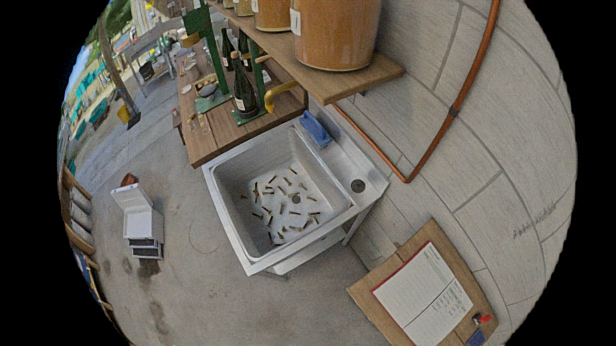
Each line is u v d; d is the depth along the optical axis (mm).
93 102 2969
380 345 1033
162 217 1521
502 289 305
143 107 2408
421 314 384
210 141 875
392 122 554
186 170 1821
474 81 276
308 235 693
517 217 262
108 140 2070
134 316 851
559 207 127
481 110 290
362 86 379
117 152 1936
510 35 149
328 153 870
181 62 1305
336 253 1473
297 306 1244
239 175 972
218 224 1560
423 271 453
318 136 866
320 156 862
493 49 201
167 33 3190
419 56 364
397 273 457
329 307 1243
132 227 1298
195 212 1599
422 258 474
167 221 1524
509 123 238
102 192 1576
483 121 296
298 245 673
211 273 1330
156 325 908
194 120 949
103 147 1993
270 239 879
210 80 1119
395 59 428
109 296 816
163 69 2539
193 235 1486
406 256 491
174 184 1732
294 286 1330
